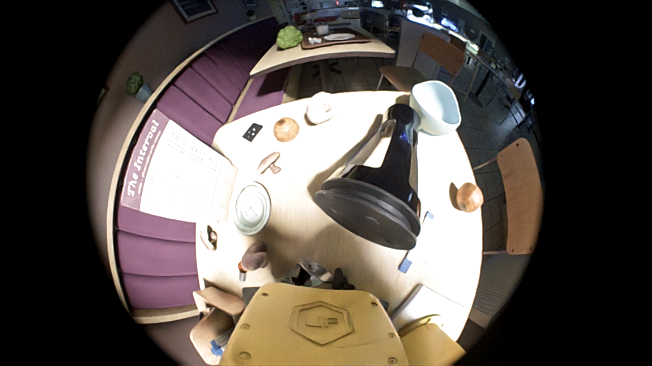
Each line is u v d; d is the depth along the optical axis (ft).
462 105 2.990
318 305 0.208
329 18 2.580
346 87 4.310
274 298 0.213
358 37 1.431
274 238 0.668
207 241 0.606
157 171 0.335
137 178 0.217
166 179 0.392
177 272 0.992
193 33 1.013
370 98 0.854
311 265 0.557
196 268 1.395
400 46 2.130
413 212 0.252
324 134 0.819
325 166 0.745
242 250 0.677
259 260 0.518
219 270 0.652
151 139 0.280
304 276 0.439
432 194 0.554
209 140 2.196
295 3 6.071
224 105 2.482
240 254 0.670
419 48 1.641
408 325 0.276
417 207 0.271
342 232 0.611
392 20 4.708
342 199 0.317
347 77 4.548
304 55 1.381
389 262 0.505
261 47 3.634
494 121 2.159
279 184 0.769
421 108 0.536
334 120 0.842
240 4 1.764
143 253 0.526
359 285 0.496
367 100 0.852
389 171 0.309
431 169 0.596
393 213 0.278
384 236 0.356
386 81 4.101
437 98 0.597
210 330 0.229
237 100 3.023
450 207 0.495
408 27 1.413
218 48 1.811
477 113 2.650
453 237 0.432
